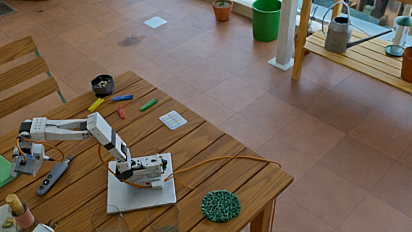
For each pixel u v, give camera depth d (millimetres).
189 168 1113
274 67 2773
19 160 859
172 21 3358
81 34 3250
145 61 2900
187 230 968
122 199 1032
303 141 2208
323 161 2089
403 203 1869
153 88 1417
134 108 1335
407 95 2478
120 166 987
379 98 2467
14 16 3555
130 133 1241
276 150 2164
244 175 1093
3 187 1095
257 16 2907
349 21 2353
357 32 2577
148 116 1300
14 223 979
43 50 3079
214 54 2934
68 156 1164
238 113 2413
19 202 677
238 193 1047
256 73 2726
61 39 3200
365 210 1848
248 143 2214
